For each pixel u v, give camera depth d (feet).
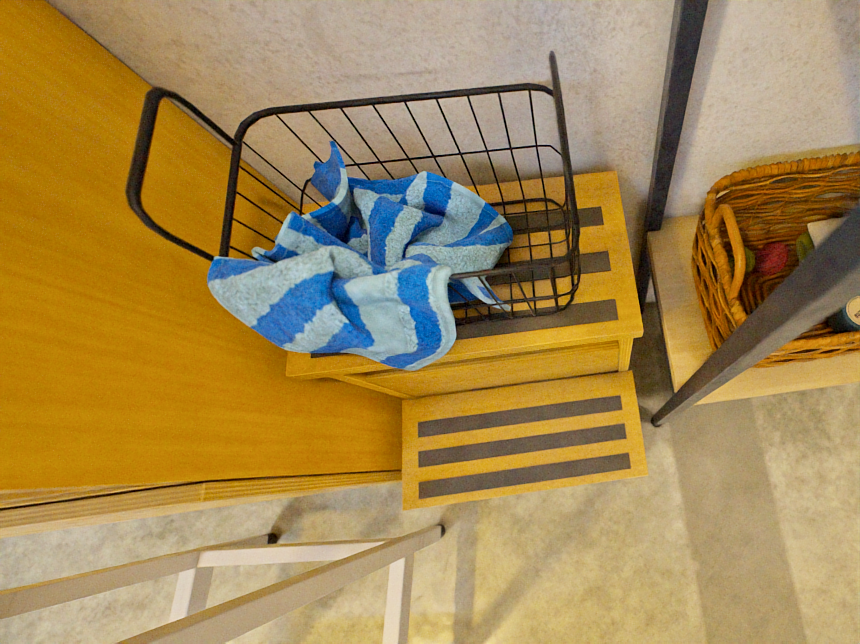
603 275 1.178
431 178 1.008
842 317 1.437
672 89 1.028
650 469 2.377
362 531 2.266
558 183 1.261
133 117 0.864
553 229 1.212
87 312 0.740
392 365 1.092
